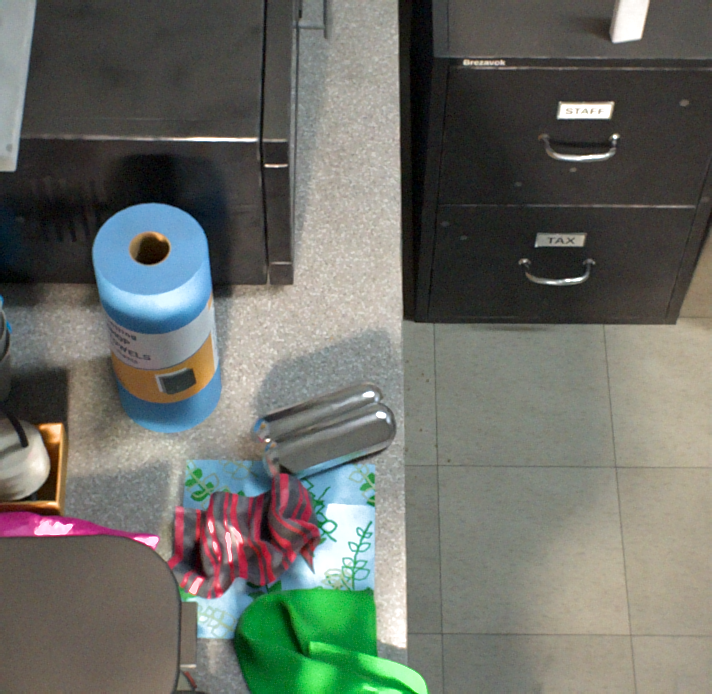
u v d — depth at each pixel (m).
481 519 3.007
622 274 3.082
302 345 2.108
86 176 1.956
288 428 1.998
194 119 1.914
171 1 2.002
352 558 1.962
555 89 2.672
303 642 1.897
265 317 2.128
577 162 2.820
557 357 3.179
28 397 2.065
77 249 2.071
